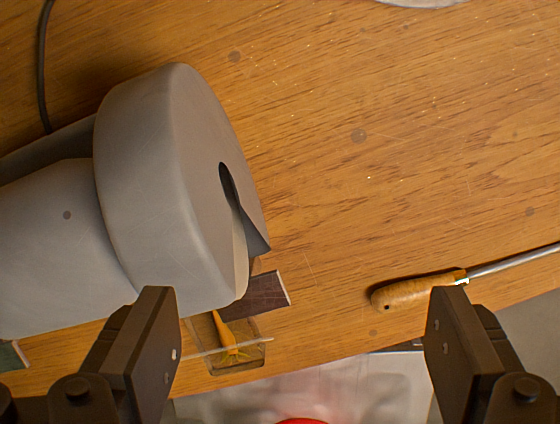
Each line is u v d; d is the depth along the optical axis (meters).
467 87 0.439
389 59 0.436
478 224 0.485
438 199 0.478
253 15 0.429
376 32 0.428
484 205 0.478
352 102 0.451
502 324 1.558
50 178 0.332
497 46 0.424
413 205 0.482
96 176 0.273
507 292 0.510
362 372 0.685
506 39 0.421
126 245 0.268
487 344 0.093
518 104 0.441
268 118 0.461
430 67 0.435
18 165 0.430
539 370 1.624
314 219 0.492
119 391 0.089
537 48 0.421
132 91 0.295
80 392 0.079
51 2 0.422
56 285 0.318
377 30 0.427
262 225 0.421
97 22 0.436
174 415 1.765
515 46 0.422
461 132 0.454
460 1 0.384
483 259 0.498
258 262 0.455
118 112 0.285
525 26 0.415
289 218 0.493
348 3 0.421
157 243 0.266
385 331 0.533
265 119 0.461
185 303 0.282
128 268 0.272
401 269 0.506
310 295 0.522
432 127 0.455
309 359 0.551
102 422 0.075
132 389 0.090
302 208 0.489
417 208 0.483
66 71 0.453
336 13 0.424
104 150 0.275
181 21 0.433
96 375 0.086
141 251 0.268
